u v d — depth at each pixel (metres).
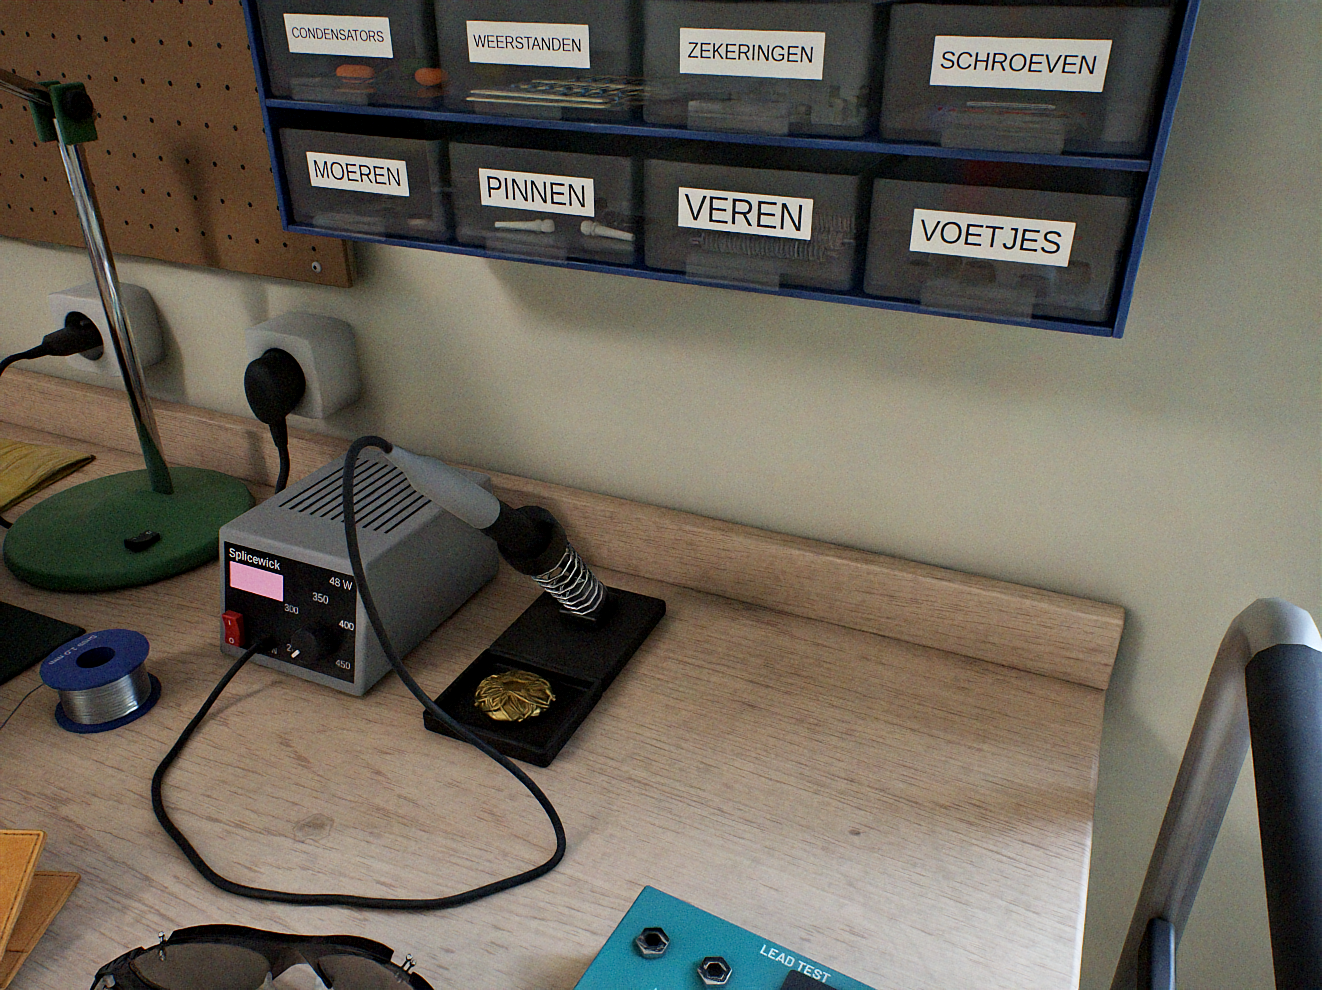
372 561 0.575
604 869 0.485
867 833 0.505
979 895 0.473
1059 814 0.517
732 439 0.657
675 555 0.690
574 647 0.620
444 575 0.644
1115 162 0.379
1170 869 0.534
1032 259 0.406
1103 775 0.654
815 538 0.665
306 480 0.662
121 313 0.707
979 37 0.379
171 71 0.682
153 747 0.559
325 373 0.731
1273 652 0.386
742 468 0.664
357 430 0.792
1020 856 0.493
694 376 0.649
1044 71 0.376
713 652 0.635
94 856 0.492
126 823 0.511
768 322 0.612
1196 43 0.467
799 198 0.433
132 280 0.821
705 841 0.500
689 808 0.520
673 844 0.499
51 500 0.774
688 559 0.687
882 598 0.638
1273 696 0.366
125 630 0.600
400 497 0.641
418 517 0.619
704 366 0.642
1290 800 0.320
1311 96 0.458
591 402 0.690
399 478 0.665
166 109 0.698
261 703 0.591
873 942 0.450
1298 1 0.446
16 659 0.622
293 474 0.811
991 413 0.580
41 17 0.708
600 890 0.474
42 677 0.562
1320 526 0.535
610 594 0.657
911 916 0.462
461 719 0.573
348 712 0.584
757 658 0.630
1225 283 0.504
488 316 0.694
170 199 0.733
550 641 0.625
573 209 0.479
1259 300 0.501
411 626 0.622
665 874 0.482
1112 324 0.410
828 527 0.657
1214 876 0.653
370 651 0.588
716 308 0.621
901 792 0.530
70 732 0.570
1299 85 0.458
